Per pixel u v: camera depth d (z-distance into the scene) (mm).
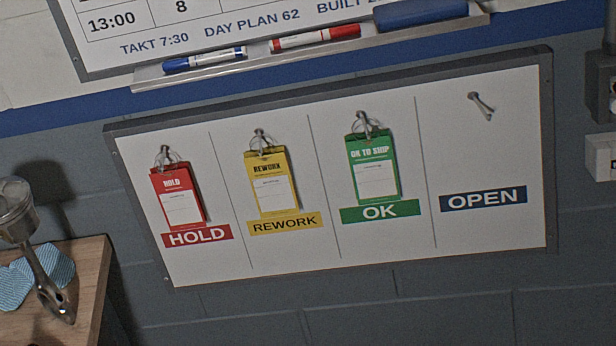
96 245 1337
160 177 1201
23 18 1127
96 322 1212
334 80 1132
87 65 1131
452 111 1115
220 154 1206
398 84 1093
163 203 1233
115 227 1361
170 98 1181
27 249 1124
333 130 1156
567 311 1361
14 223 1054
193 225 1255
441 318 1409
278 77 1139
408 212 1237
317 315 1441
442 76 1078
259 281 1364
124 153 1225
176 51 1101
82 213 1348
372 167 1146
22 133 1253
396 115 1129
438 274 1345
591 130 1139
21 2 1106
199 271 1370
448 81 1086
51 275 1299
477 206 1215
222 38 1080
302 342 1491
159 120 1181
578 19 1038
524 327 1397
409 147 1161
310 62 1118
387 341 1462
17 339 1204
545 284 1336
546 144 1128
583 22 1040
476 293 1365
